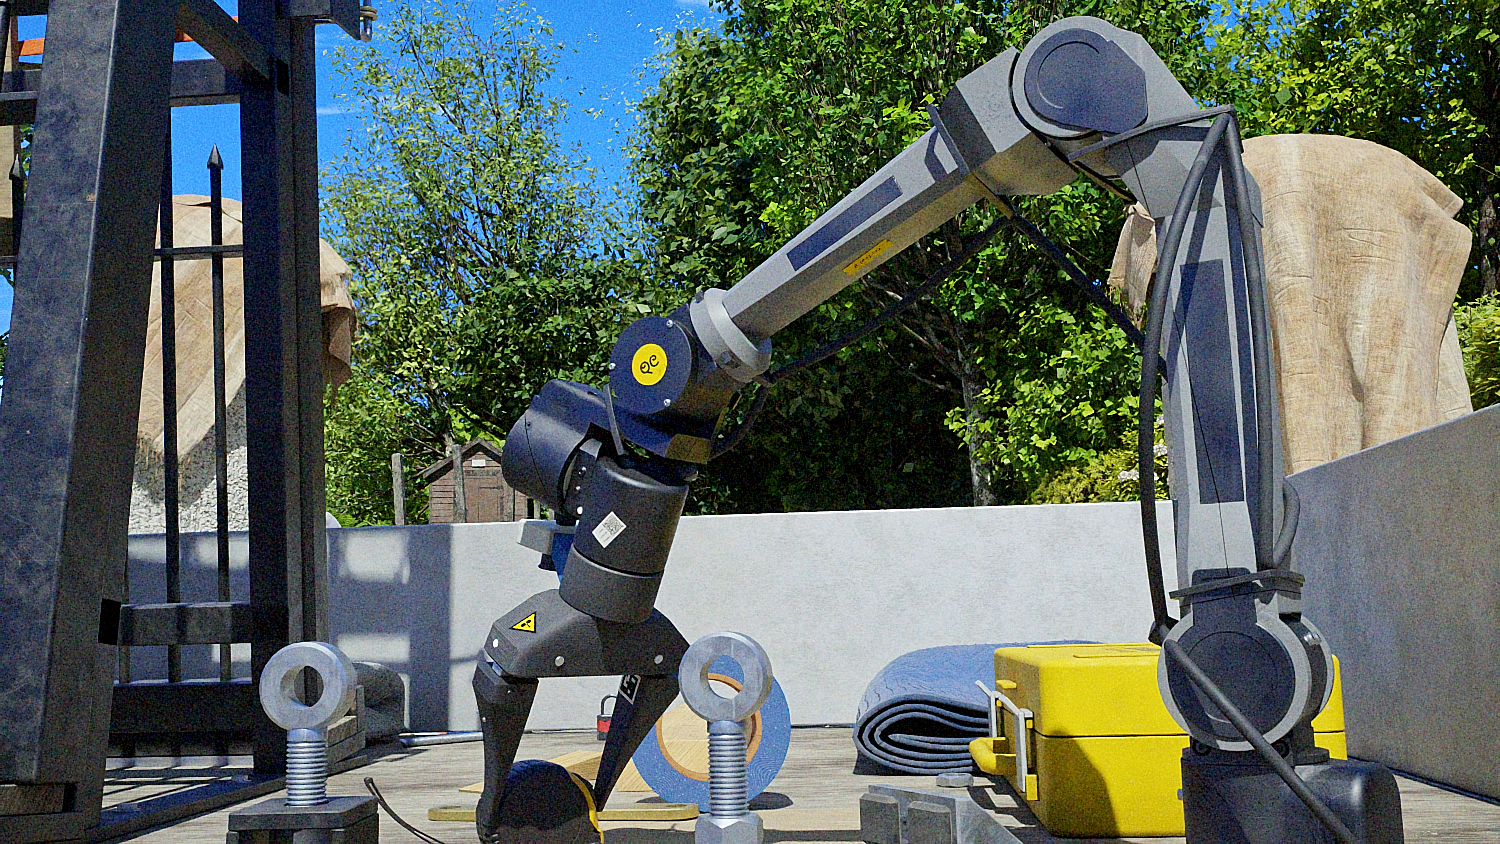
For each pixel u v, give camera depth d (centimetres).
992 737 124.1
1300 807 57.5
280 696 67.9
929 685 175.6
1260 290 59.5
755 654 66.0
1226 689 58.6
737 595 196.8
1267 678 57.8
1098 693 94.4
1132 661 94.6
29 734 93.1
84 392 99.8
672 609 197.3
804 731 188.6
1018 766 101.8
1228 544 59.7
